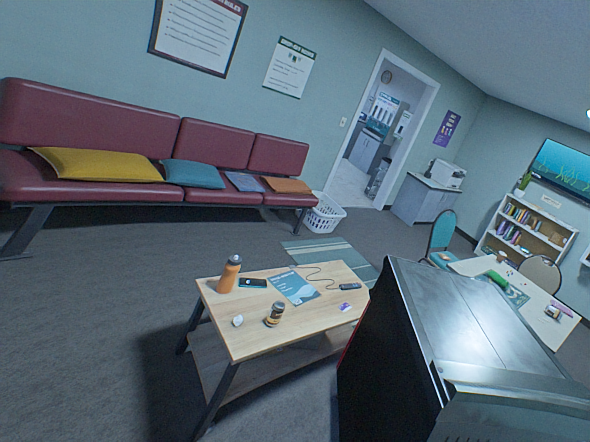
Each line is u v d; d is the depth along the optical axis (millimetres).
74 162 2087
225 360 1709
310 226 3615
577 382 1453
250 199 2789
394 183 5133
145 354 1771
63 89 2222
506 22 2111
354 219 4412
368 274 3298
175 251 2449
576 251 4728
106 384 1655
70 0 2190
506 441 1233
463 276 2008
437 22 2853
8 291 1954
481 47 2977
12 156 2164
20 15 2154
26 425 1556
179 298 2100
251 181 2983
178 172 2416
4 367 1692
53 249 2199
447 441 1141
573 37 1865
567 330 2397
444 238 3391
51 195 2006
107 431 1544
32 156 2207
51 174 2092
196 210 3028
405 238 4585
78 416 1573
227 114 2934
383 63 7441
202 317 2040
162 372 1722
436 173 5484
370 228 4370
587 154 4687
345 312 1987
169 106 2615
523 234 5176
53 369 1687
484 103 5831
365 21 3462
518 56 2718
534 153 5221
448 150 5792
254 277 1918
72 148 2226
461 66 4358
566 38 1922
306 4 2968
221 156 2909
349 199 5029
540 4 1664
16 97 2155
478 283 2013
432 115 5000
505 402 1117
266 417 1696
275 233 3254
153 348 1801
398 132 6675
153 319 1930
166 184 2380
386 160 6637
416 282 1683
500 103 5652
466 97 5411
